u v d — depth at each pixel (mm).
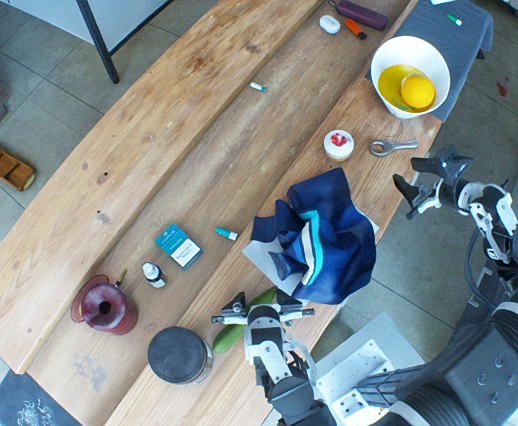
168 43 2229
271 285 872
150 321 885
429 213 1817
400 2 1227
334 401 1098
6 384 1162
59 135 2031
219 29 1141
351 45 1152
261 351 624
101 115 2063
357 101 1035
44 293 875
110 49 1939
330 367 1151
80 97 2116
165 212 977
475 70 2125
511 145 1941
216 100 1046
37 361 851
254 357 633
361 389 987
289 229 838
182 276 920
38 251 912
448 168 666
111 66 2030
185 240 926
